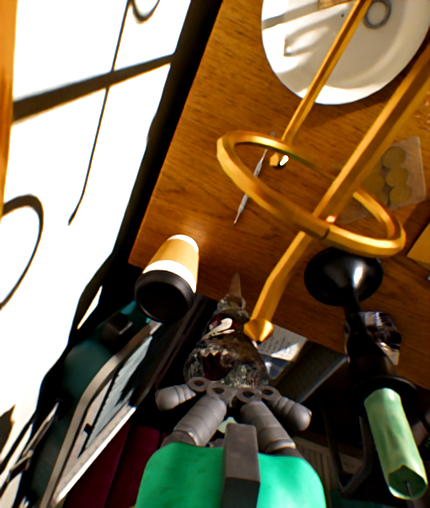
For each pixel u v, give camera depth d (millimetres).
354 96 317
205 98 353
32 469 570
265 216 415
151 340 629
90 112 192
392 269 431
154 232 447
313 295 460
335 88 322
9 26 53
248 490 139
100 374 412
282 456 176
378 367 302
